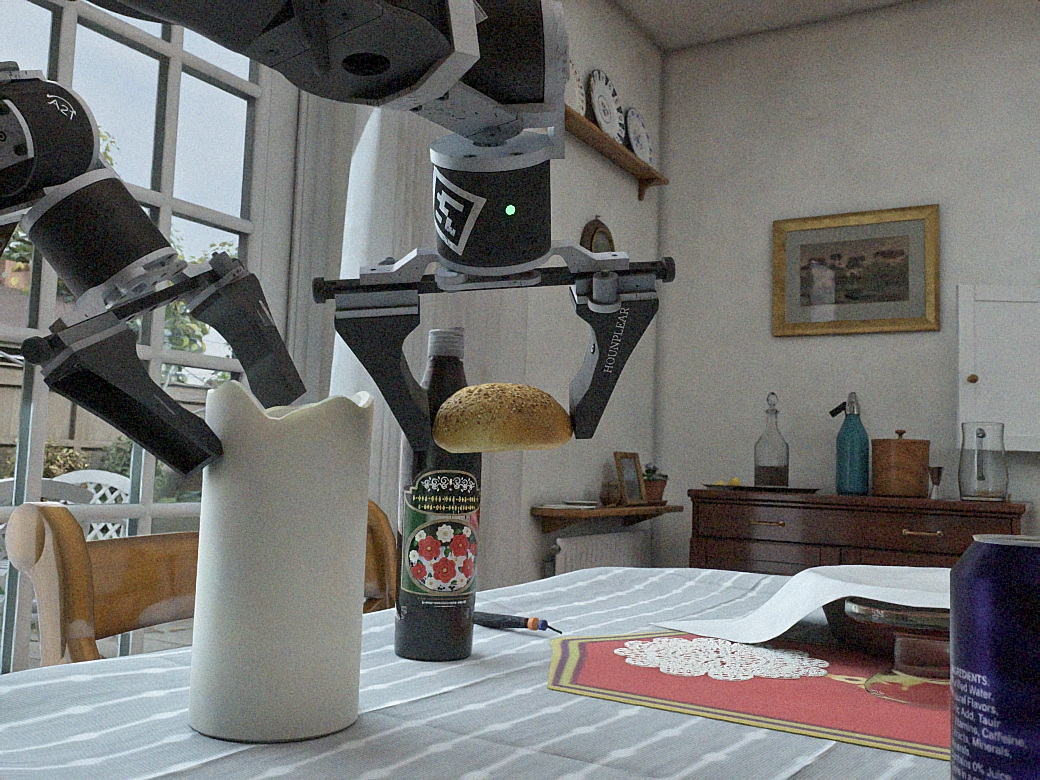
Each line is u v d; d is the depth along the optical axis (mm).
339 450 490
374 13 320
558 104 426
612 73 3035
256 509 473
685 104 3344
